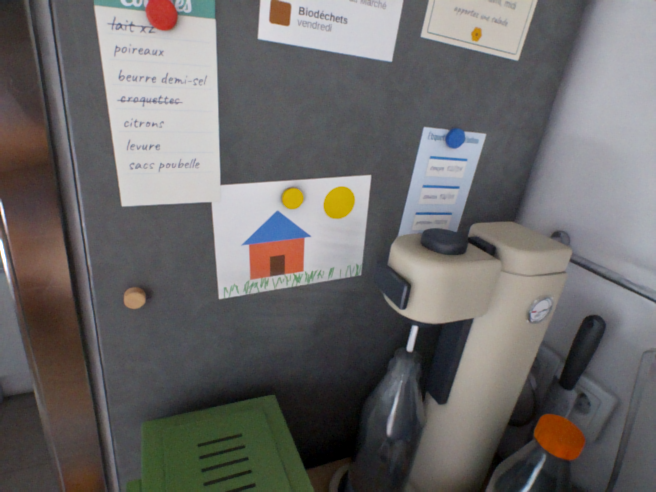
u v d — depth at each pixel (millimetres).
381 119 454
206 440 451
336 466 643
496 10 451
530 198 609
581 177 535
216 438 454
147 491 396
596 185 518
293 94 405
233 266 461
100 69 336
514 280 433
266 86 392
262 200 441
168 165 388
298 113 416
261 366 542
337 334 570
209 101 378
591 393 533
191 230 425
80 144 354
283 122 414
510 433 673
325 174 457
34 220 365
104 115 351
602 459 534
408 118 467
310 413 620
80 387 454
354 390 636
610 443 523
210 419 478
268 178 433
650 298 426
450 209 551
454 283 388
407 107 460
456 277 385
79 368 443
